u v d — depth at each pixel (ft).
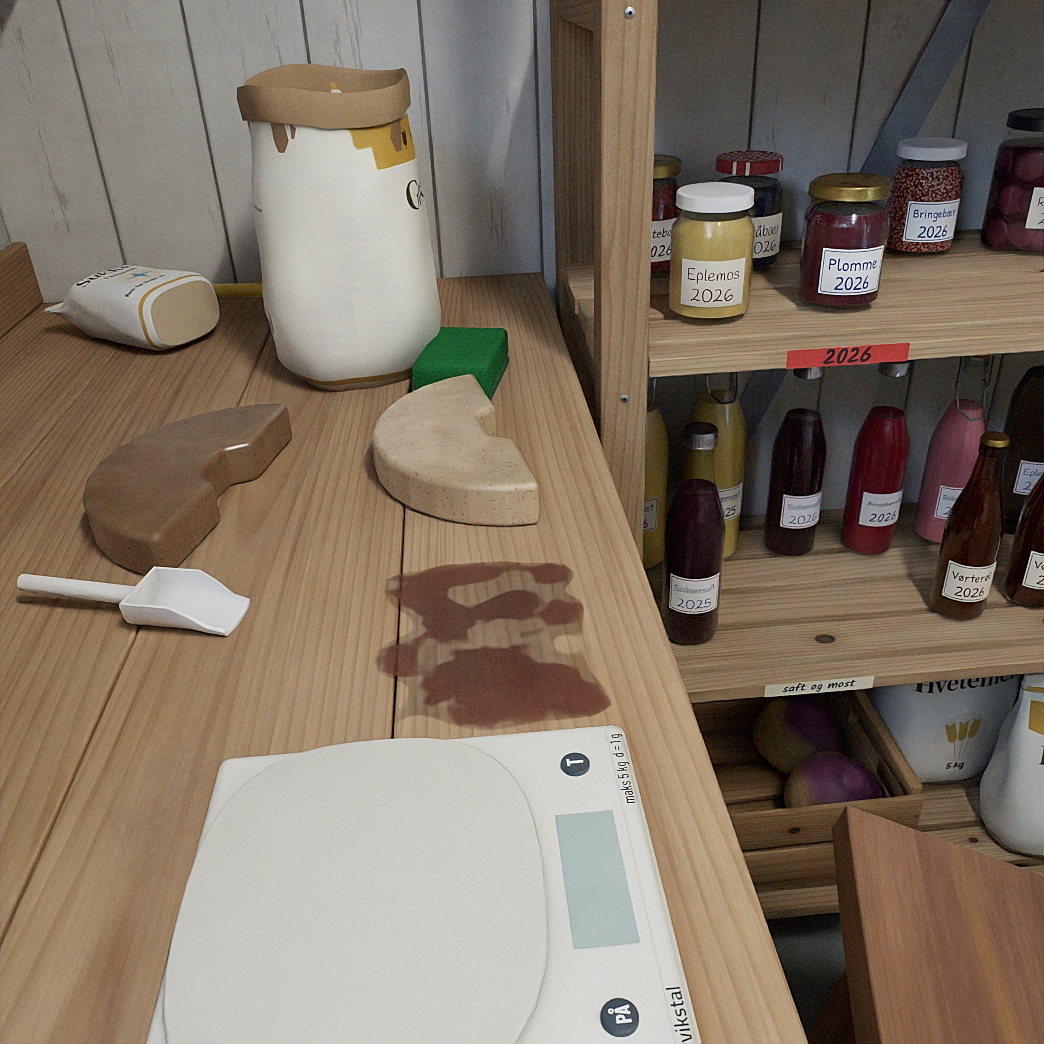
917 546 4.152
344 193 2.468
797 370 3.686
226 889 1.188
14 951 1.210
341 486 2.257
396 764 1.362
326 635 1.756
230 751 1.505
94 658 1.723
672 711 1.545
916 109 3.542
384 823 1.269
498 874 1.192
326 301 2.592
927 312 2.958
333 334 2.628
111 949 1.207
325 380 2.703
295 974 1.084
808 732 4.388
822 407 4.163
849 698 4.494
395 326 2.658
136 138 3.391
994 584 3.836
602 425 2.795
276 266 2.567
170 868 1.312
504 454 2.135
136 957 1.196
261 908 1.162
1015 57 3.501
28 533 2.122
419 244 2.648
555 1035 1.024
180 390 2.815
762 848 4.008
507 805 1.288
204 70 3.299
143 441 2.268
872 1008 2.514
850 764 4.163
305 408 2.664
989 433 3.341
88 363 3.042
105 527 1.941
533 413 2.576
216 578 1.935
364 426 2.545
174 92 3.327
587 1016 1.041
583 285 3.337
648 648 1.687
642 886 1.184
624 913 1.150
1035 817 4.022
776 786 4.564
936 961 2.681
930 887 2.881
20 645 1.766
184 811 1.401
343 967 1.089
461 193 3.579
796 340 2.792
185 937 1.131
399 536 2.053
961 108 3.579
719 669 3.491
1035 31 3.462
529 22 3.309
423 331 2.730
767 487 4.346
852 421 4.210
